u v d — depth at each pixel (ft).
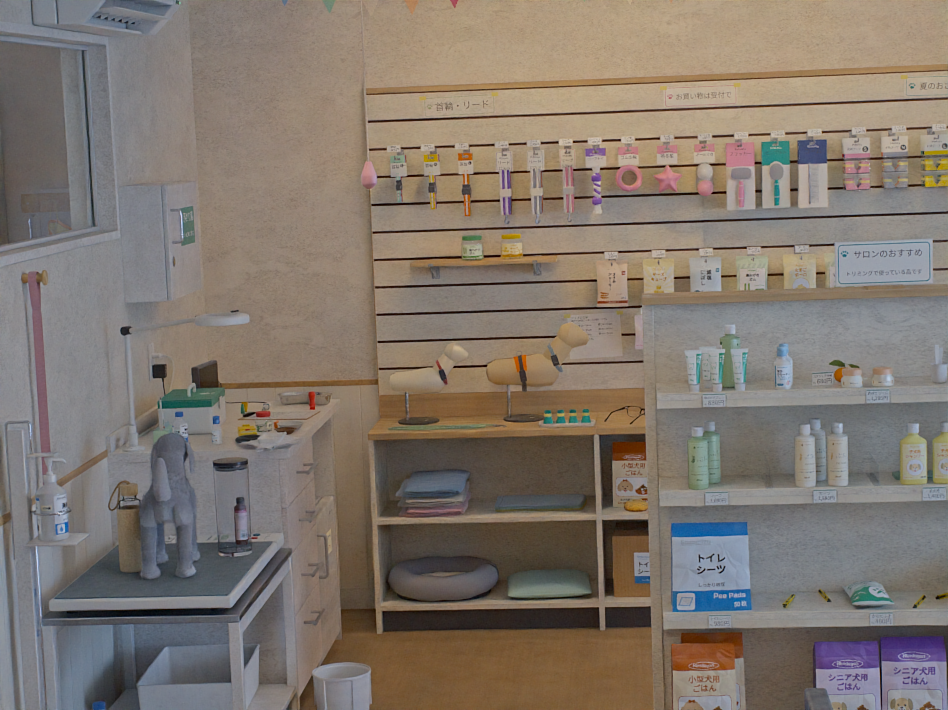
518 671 21.102
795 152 22.940
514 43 23.125
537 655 21.697
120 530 17.540
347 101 23.366
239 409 21.885
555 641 22.244
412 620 22.945
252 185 23.579
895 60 22.794
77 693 18.041
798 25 22.836
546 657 21.603
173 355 22.121
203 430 20.174
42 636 16.197
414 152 23.302
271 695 18.885
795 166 22.960
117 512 17.549
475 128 23.209
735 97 22.914
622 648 21.848
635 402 23.437
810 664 17.851
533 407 23.544
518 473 23.695
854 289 17.413
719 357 16.952
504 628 22.867
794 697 17.899
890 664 17.134
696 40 22.950
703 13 22.907
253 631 19.337
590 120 23.089
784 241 23.073
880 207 22.937
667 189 23.112
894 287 17.331
